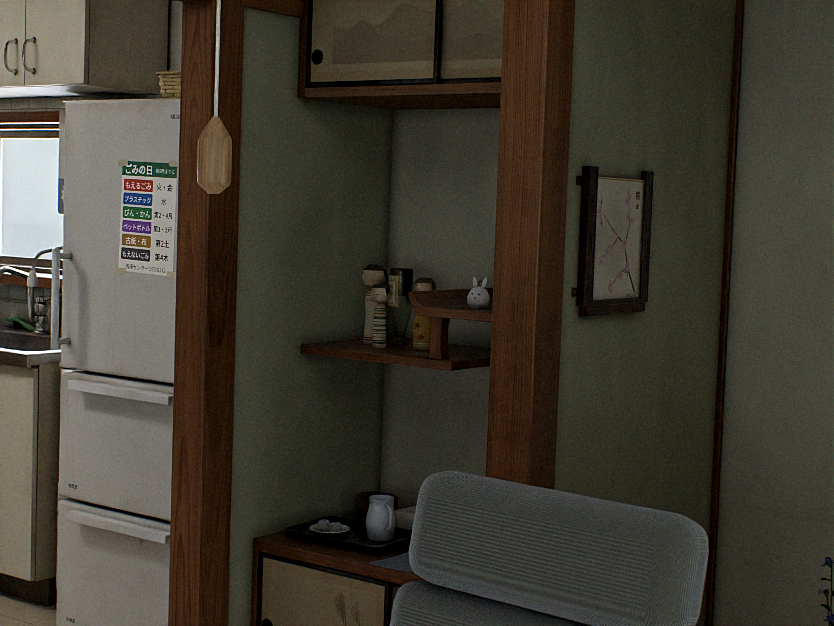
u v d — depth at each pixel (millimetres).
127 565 4157
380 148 4153
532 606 1977
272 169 3781
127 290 4115
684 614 1844
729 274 3799
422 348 3900
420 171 4137
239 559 3783
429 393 4146
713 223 3733
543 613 2004
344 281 4061
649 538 1861
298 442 3946
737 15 3750
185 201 3622
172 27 5048
